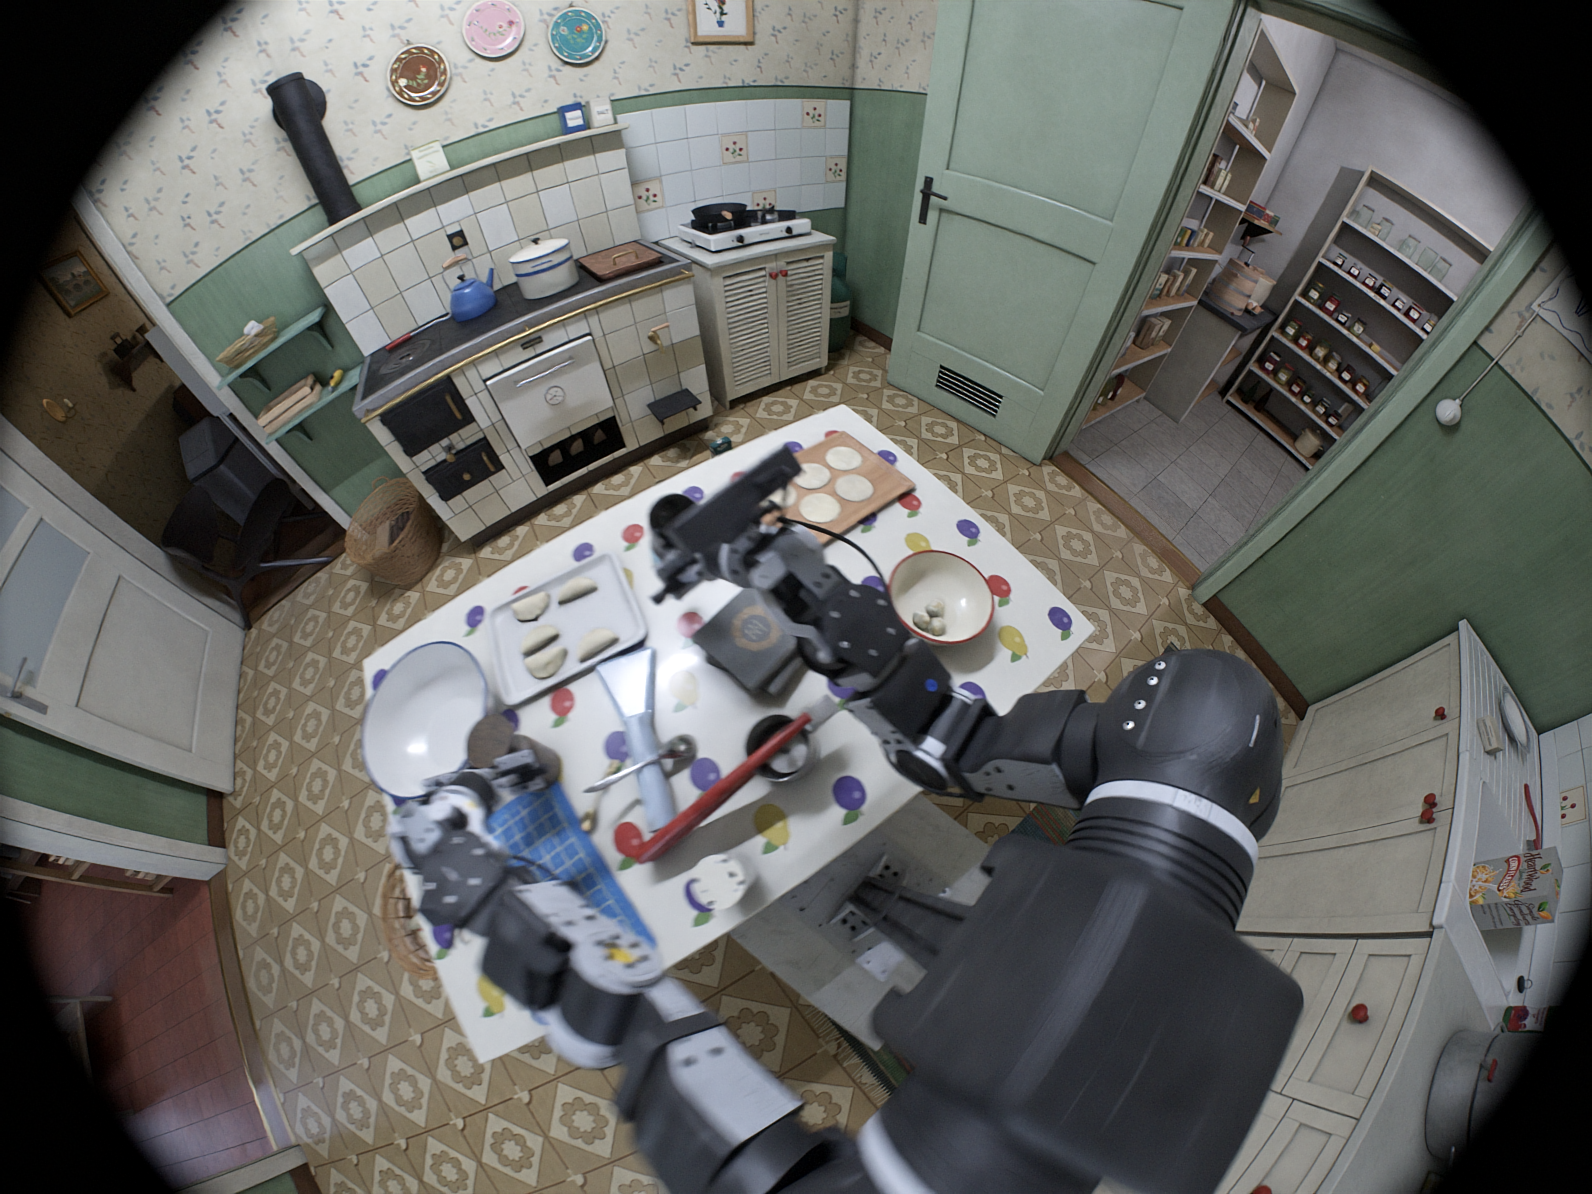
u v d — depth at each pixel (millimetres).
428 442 1248
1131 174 889
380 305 1109
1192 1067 83
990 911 193
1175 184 862
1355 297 1466
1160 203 906
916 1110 124
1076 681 1478
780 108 1412
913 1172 99
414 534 1532
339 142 647
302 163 578
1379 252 1158
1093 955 110
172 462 1240
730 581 421
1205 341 1898
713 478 876
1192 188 896
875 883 650
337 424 1362
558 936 234
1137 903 114
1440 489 622
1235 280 1598
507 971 221
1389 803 632
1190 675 193
